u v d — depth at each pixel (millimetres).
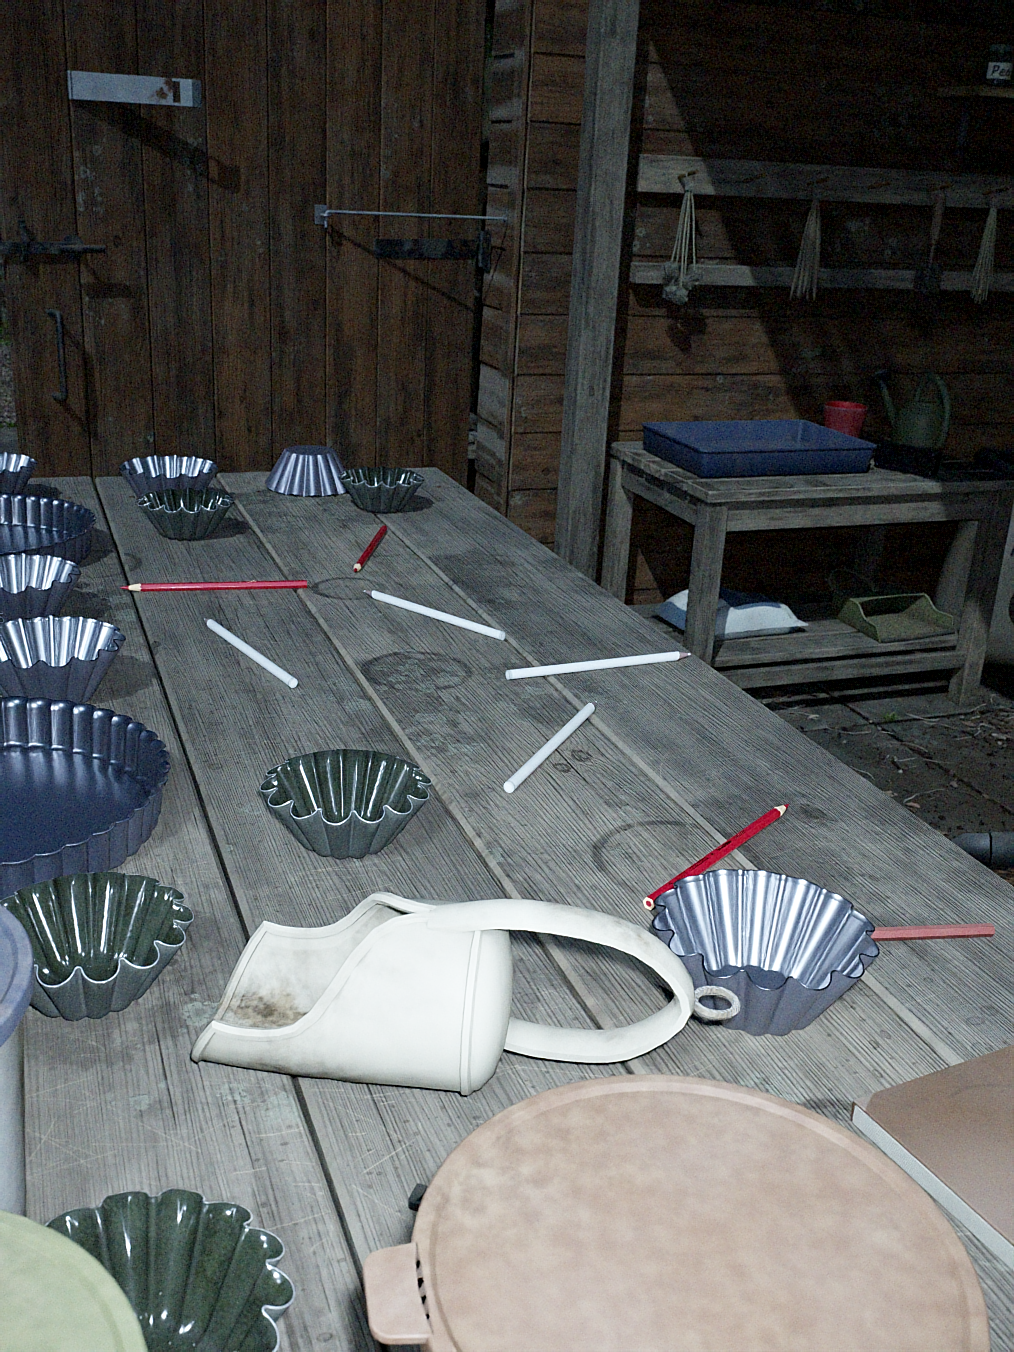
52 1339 327
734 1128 413
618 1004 674
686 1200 383
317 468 1638
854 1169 398
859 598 3239
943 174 3286
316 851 791
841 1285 356
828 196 3197
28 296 2547
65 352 2626
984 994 699
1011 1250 518
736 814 881
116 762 901
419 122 2992
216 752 930
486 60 5813
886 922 762
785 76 3083
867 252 3314
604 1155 398
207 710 999
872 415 3488
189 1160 554
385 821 780
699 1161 398
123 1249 478
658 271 3087
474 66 3041
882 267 3349
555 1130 407
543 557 1436
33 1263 349
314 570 1348
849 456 2976
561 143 2952
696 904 707
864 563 3538
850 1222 378
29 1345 325
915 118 3234
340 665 1101
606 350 3049
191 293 2761
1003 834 1540
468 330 3258
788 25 3041
